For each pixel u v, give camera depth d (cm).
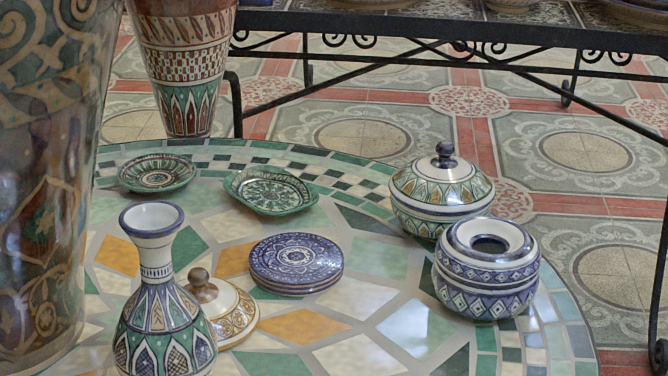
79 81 64.8
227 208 104.4
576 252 204.8
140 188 103.8
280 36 140.1
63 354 79.4
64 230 72.4
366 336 83.4
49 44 59.7
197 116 123.0
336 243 98.0
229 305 82.6
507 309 83.0
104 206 104.4
